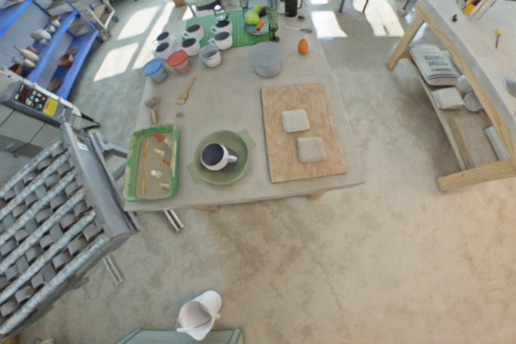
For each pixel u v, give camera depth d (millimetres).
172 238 1417
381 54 1996
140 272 1327
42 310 684
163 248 1391
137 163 704
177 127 759
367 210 1442
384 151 1596
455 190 1452
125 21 2526
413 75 1884
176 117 776
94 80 2087
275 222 1444
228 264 1348
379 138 1638
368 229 1394
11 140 1103
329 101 770
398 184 1496
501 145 1234
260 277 1312
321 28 2169
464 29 1039
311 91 775
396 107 1743
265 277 1312
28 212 738
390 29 2164
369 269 1295
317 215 1449
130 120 1818
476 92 980
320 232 1406
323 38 2098
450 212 1393
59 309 1216
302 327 1182
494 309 1118
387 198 1464
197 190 669
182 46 845
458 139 1328
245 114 762
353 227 1406
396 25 2197
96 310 1221
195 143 730
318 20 2232
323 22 2214
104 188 897
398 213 1419
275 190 660
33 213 749
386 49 2027
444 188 1401
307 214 1454
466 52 982
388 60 1885
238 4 2443
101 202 761
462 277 1219
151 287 1289
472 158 1222
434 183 1482
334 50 2020
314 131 714
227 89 811
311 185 661
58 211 745
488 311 1117
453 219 1373
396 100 1771
